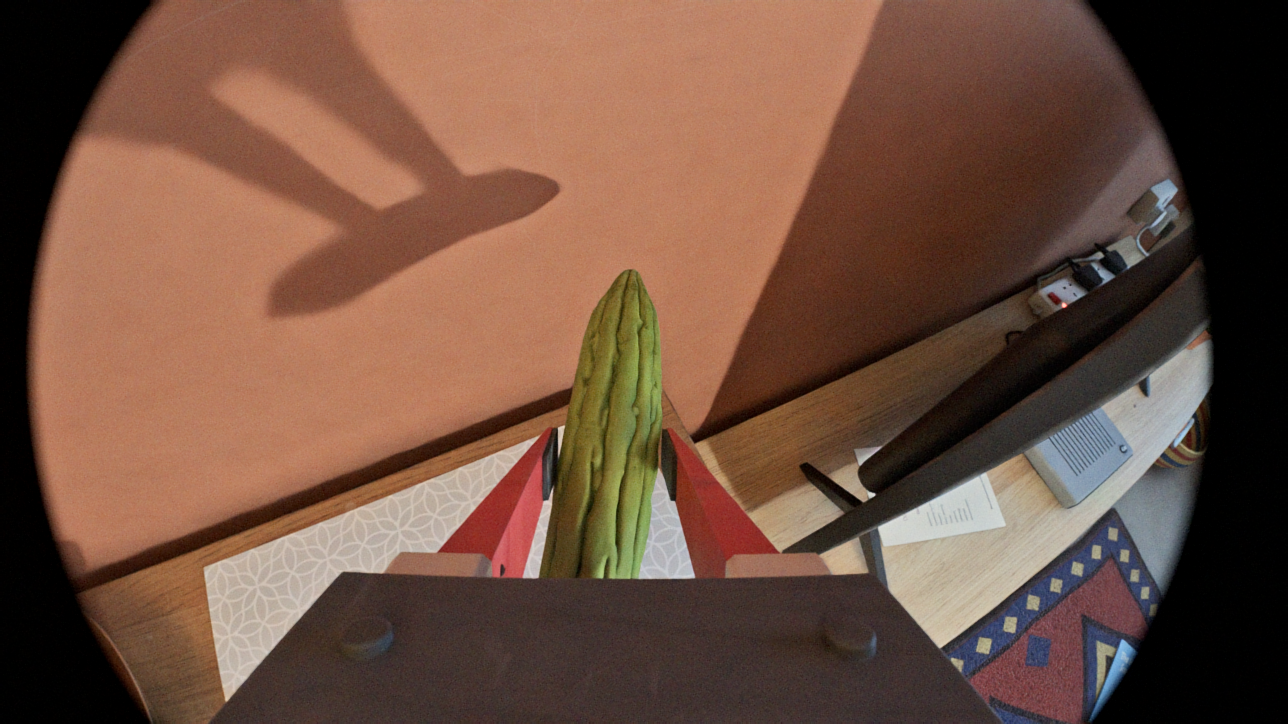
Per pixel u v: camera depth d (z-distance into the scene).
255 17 0.150
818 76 0.286
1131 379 0.197
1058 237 0.818
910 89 0.329
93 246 0.180
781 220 0.398
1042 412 0.247
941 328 0.948
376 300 0.284
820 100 0.304
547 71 0.218
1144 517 1.210
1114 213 0.884
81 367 0.220
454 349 0.352
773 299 0.510
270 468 0.369
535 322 0.367
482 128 0.227
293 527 0.395
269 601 0.364
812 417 0.792
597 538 0.163
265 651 0.345
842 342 0.732
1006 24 0.309
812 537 0.540
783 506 0.720
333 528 0.395
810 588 0.069
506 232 0.285
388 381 0.349
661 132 0.274
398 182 0.230
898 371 0.839
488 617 0.063
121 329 0.218
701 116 0.276
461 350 0.356
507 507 0.119
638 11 0.211
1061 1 0.306
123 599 0.352
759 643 0.058
